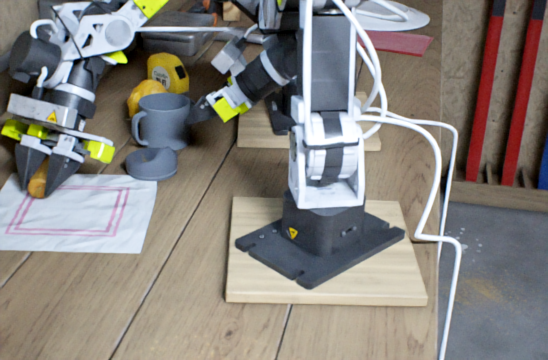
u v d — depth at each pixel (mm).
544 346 2312
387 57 1727
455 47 3008
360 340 871
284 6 1054
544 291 2558
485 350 2285
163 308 908
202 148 1286
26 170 1109
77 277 955
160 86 1339
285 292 919
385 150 1307
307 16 872
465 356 2258
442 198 3087
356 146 936
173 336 865
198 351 844
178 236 1048
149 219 1080
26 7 1270
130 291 934
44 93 1314
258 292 917
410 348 862
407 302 925
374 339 874
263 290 920
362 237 1015
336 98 943
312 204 956
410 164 1264
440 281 2585
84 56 1084
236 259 975
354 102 948
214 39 1779
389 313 916
